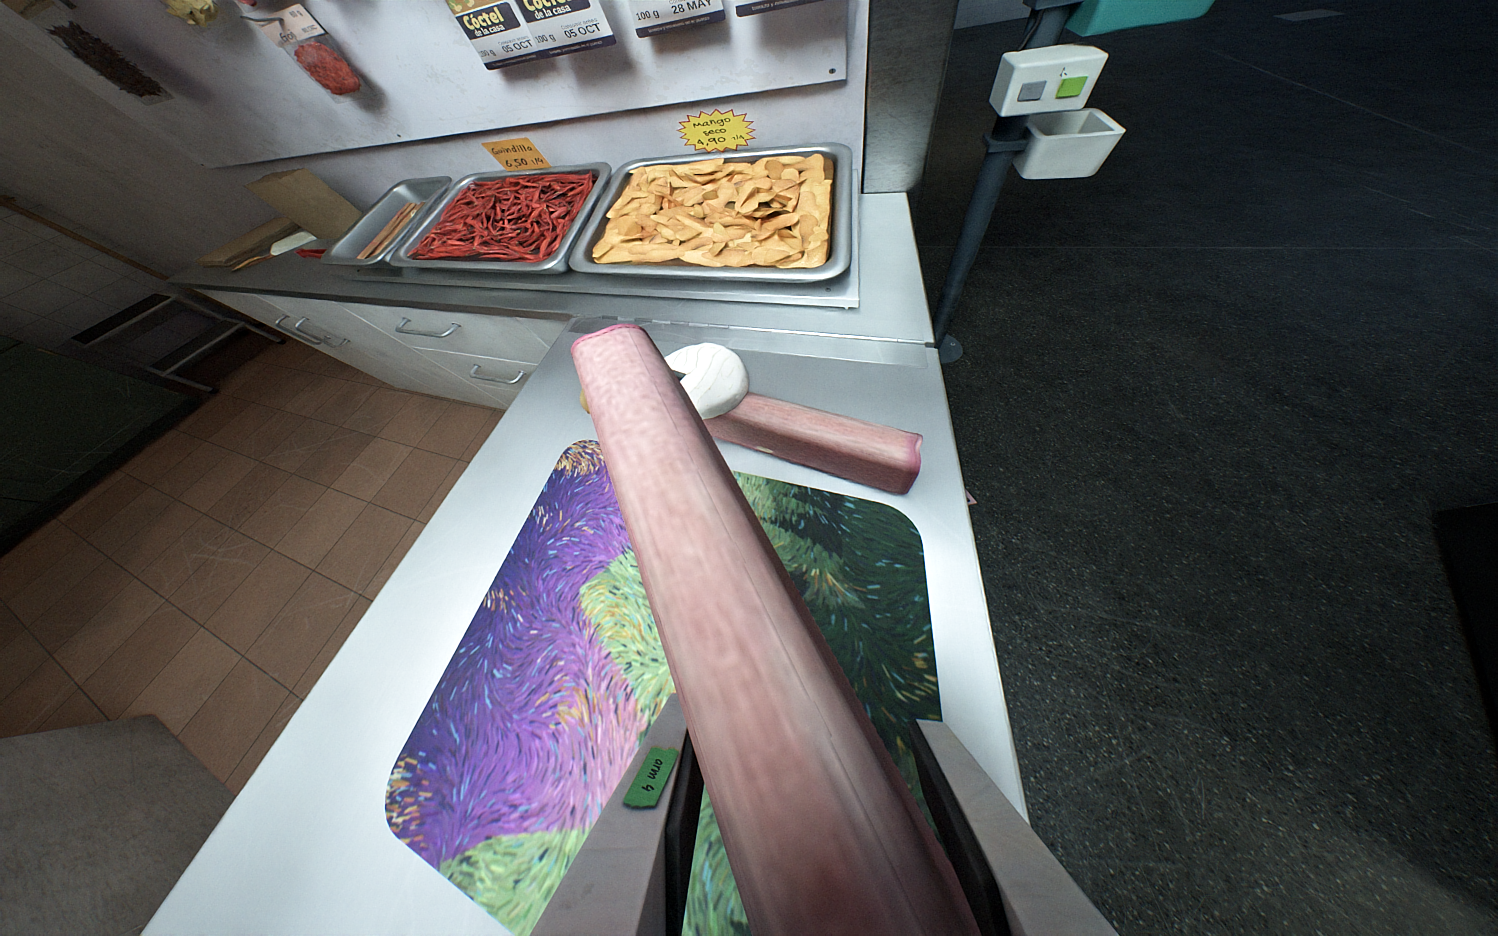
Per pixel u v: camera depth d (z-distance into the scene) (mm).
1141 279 1286
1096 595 765
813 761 66
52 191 1561
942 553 264
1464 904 494
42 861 607
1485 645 606
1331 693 628
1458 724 585
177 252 1799
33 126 1154
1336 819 551
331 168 942
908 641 235
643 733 230
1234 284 1203
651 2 426
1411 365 944
